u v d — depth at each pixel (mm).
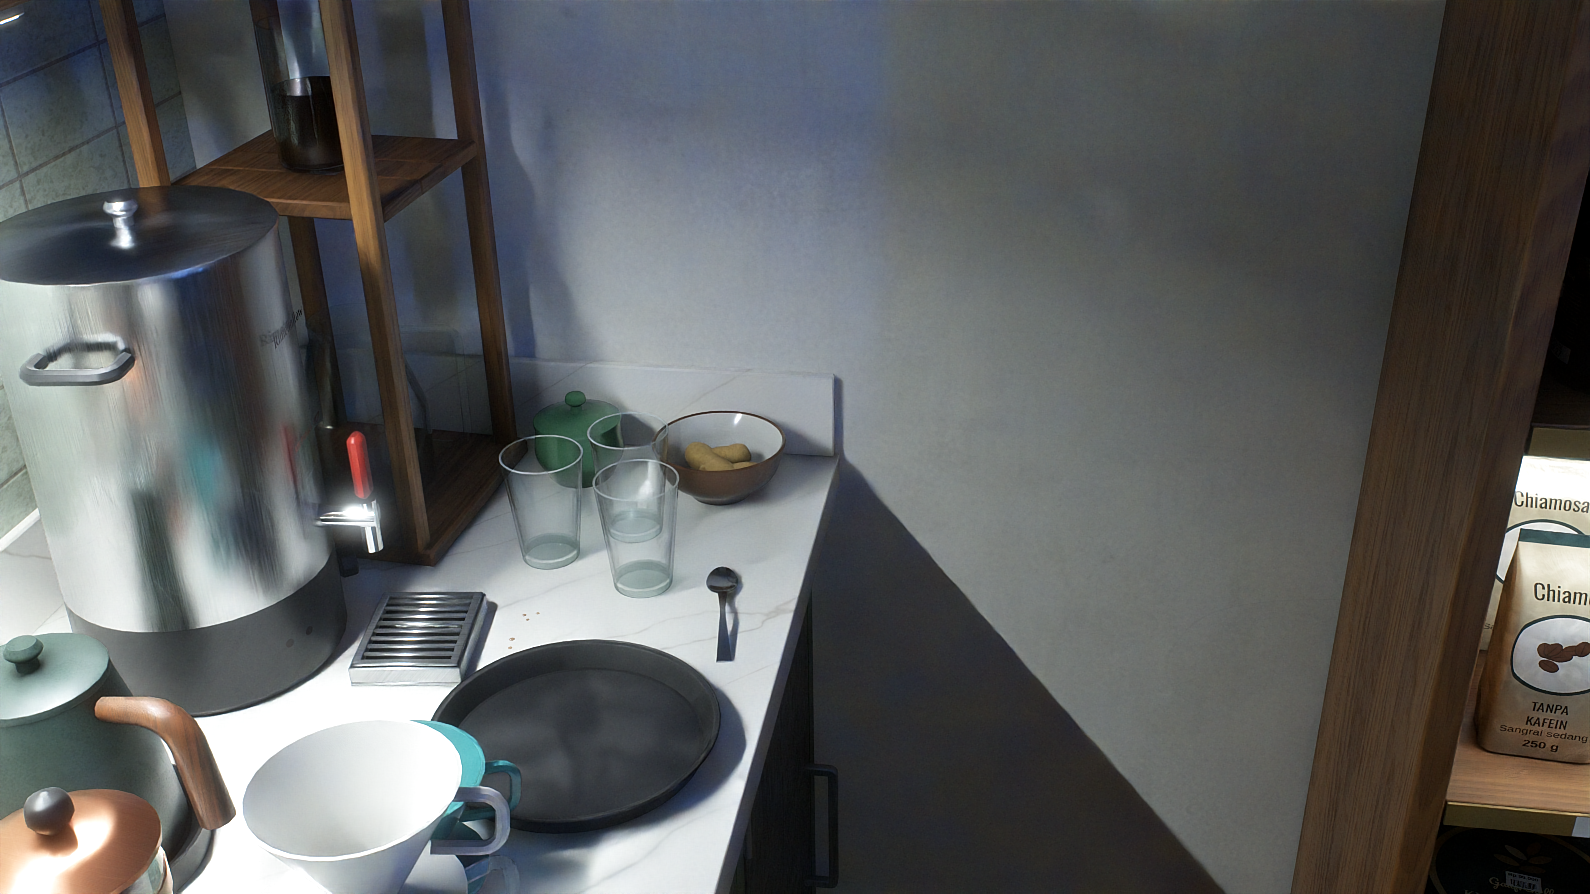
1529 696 1284
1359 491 1532
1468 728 1348
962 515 1616
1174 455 1546
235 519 1168
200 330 1099
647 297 1558
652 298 1557
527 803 1126
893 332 1533
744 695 1242
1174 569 1605
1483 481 1132
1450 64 1279
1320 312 1455
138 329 1076
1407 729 1289
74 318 1065
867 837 1837
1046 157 1428
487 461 1561
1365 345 1463
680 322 1565
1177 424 1530
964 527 1622
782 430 1527
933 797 1793
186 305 1086
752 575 1398
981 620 1672
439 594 1341
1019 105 1410
